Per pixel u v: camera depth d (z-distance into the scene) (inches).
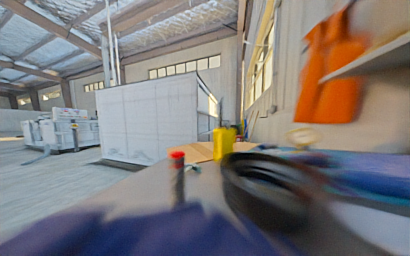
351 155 10.45
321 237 2.80
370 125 14.14
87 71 367.01
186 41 234.77
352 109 14.68
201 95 54.22
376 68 9.75
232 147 7.24
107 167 64.66
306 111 18.67
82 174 55.85
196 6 174.41
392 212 3.87
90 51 246.76
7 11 183.24
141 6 93.57
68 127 97.81
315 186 3.78
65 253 2.05
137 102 53.77
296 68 31.22
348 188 5.22
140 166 55.73
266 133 58.29
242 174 6.53
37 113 448.33
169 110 47.65
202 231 2.75
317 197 2.57
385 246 2.62
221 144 7.13
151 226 3.28
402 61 8.65
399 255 2.45
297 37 31.90
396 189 4.36
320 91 17.62
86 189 43.01
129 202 4.44
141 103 52.92
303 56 28.97
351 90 14.26
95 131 115.80
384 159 8.13
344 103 14.81
